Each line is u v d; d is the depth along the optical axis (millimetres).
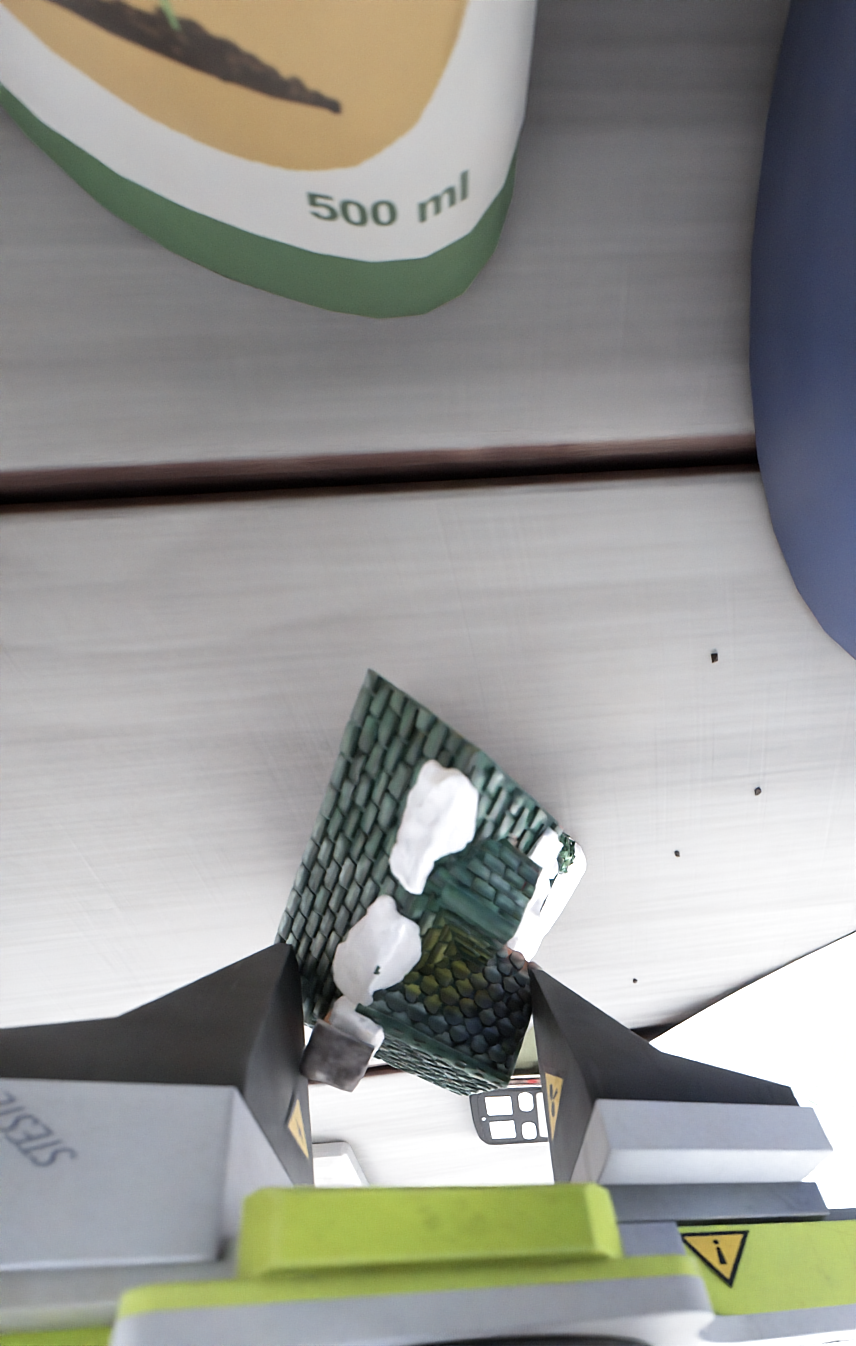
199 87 62
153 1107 63
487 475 114
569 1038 95
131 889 147
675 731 143
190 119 66
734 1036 211
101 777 131
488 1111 206
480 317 96
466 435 105
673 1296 56
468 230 81
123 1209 57
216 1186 60
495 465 111
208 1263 58
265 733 130
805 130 75
